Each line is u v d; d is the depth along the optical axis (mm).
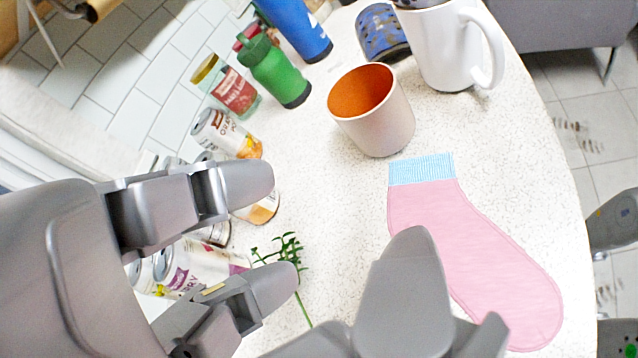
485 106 234
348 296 225
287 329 240
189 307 82
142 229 59
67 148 269
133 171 374
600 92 782
